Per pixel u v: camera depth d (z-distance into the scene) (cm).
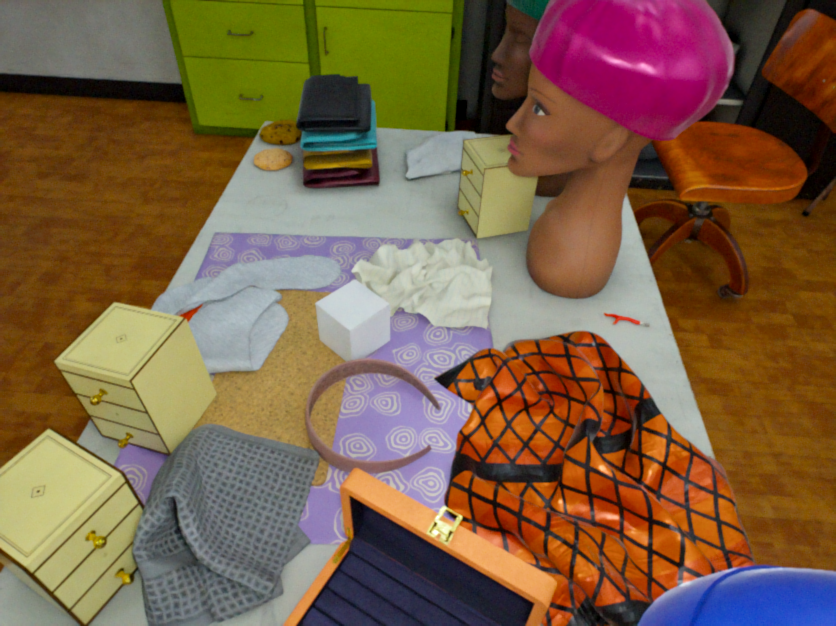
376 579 52.5
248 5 239.5
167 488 50.8
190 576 52.3
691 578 53.6
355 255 89.2
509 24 88.5
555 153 72.0
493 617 49.6
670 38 59.6
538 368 70.7
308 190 102.1
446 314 79.9
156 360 57.2
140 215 232.9
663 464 60.9
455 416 68.0
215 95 267.0
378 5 235.5
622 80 61.0
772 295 207.0
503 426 66.7
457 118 300.5
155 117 294.3
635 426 63.6
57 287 201.1
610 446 65.3
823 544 141.3
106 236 222.5
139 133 281.8
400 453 64.2
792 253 225.0
